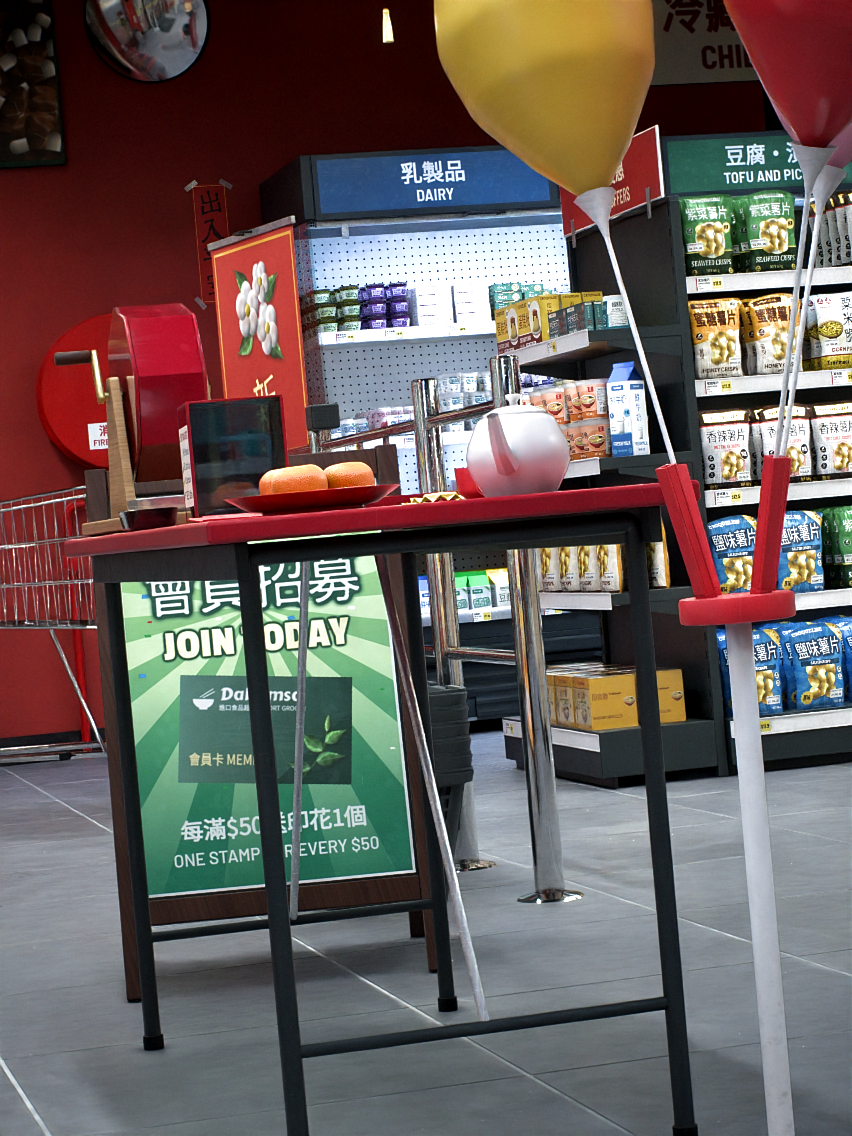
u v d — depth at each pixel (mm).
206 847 4569
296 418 7950
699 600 2634
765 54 2471
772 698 7375
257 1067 3855
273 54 10278
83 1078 3884
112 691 4608
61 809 8090
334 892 4558
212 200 10217
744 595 2628
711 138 9915
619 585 7332
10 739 10019
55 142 10049
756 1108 3318
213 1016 4305
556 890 5289
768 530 2617
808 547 7480
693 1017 3944
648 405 7667
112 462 3961
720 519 7439
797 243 7871
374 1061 3825
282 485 3108
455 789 5339
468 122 10457
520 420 3177
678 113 10660
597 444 7431
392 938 4965
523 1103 3464
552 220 10259
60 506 10073
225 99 10233
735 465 7427
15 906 5899
